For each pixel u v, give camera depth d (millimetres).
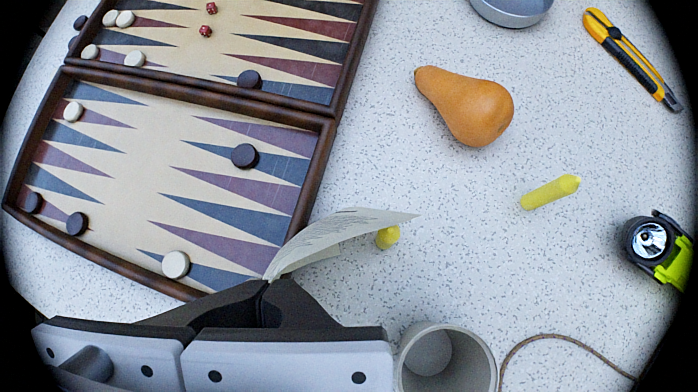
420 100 358
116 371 58
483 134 292
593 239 304
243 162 334
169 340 61
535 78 358
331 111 328
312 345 60
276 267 192
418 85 345
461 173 332
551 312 288
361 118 356
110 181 346
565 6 387
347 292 306
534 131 340
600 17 364
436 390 247
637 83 350
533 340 279
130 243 324
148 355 58
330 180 338
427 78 331
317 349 59
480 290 299
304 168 335
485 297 297
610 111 341
